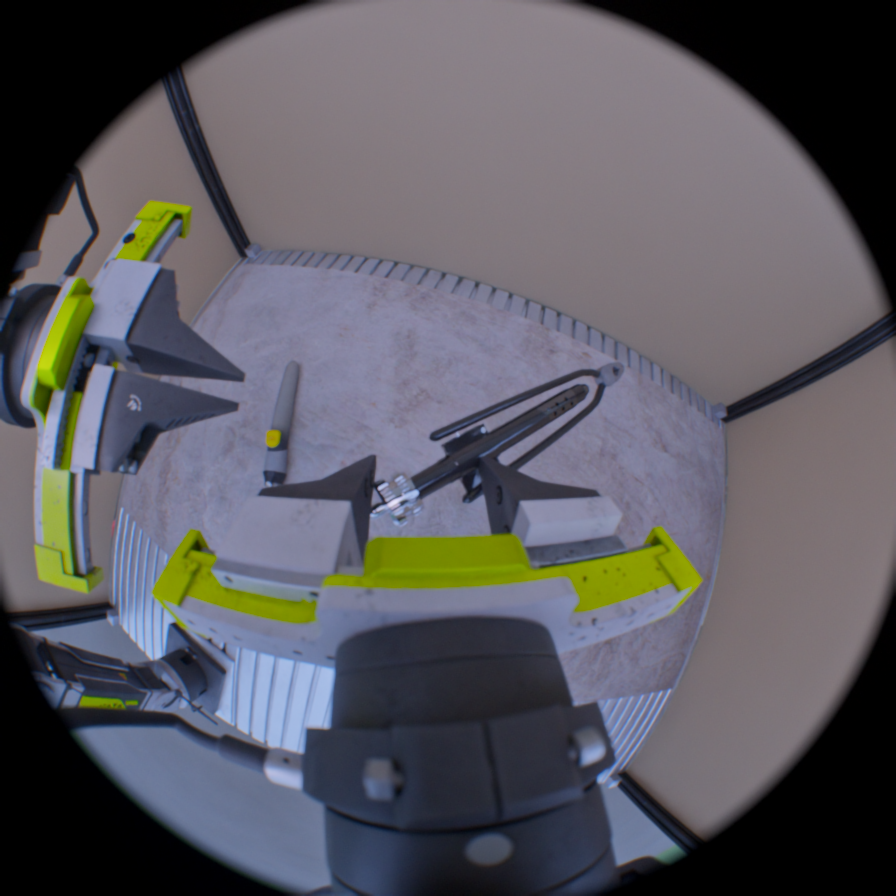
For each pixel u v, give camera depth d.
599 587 0.072
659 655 0.344
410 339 0.440
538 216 0.307
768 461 0.324
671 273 0.286
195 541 0.070
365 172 0.284
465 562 0.054
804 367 0.208
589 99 0.099
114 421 0.050
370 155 0.251
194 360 0.080
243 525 0.069
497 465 0.134
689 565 0.073
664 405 0.465
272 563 0.060
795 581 0.174
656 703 0.314
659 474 0.427
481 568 0.052
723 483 0.444
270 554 0.062
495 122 0.174
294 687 0.294
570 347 0.467
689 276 0.269
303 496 0.089
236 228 0.383
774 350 0.250
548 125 0.158
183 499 0.342
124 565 0.283
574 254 0.349
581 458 0.418
